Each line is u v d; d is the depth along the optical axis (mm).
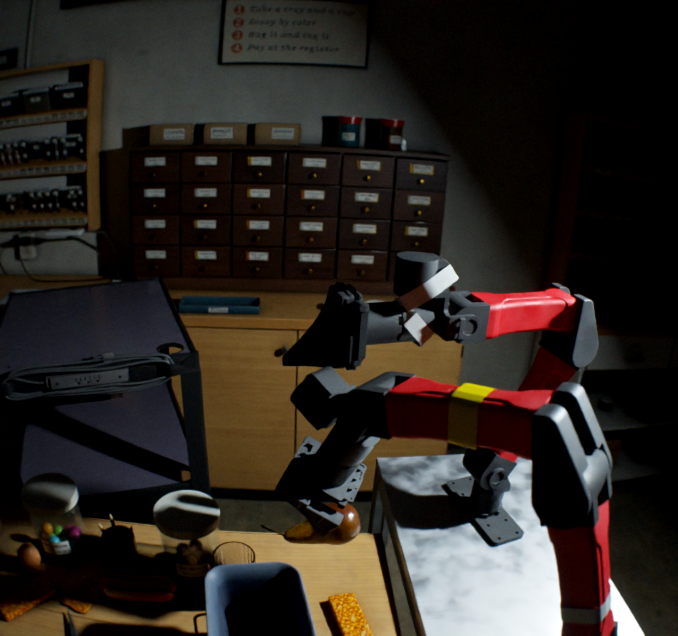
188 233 2111
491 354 2650
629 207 2407
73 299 1608
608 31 2090
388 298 2257
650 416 2375
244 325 1973
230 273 2195
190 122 2170
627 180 2358
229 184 2055
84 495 1303
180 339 1373
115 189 2242
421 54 2130
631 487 2462
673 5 2022
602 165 2326
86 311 1517
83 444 1524
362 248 2182
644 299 2513
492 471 897
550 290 864
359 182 2088
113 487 1355
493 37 2111
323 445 709
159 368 1261
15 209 2153
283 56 2087
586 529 471
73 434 1566
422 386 607
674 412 2407
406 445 2222
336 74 2143
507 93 2206
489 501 936
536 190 2372
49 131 2100
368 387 628
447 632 703
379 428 620
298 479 721
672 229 2419
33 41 1947
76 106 1990
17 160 2036
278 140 2059
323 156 2043
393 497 1020
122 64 2046
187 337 1376
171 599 771
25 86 2007
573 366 877
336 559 901
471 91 2198
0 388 1072
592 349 862
